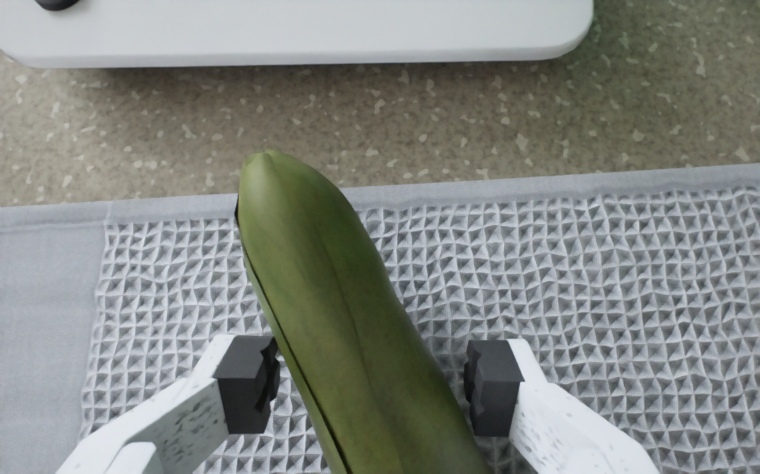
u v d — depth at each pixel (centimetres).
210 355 9.3
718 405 11.9
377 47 13.8
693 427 11.8
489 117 15.0
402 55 13.9
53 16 14.4
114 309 13.0
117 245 13.6
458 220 13.6
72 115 15.4
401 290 13.0
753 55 15.6
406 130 15.0
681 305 12.7
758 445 11.6
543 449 8.6
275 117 15.2
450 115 15.1
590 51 15.8
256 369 9.0
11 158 14.9
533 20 14.0
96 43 14.1
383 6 14.3
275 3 14.4
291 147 14.9
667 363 12.3
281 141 14.9
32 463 11.9
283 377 12.4
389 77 15.6
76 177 14.7
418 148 14.7
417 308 12.9
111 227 13.8
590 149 14.6
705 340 12.4
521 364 9.3
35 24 14.3
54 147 15.0
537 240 13.4
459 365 12.4
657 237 13.4
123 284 13.3
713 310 12.7
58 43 14.1
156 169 14.7
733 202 13.6
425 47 13.8
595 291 12.9
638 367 12.3
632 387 12.1
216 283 13.2
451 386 12.2
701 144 14.6
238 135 15.0
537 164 14.5
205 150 14.9
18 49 14.1
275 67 15.8
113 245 13.6
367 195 14.0
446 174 14.4
